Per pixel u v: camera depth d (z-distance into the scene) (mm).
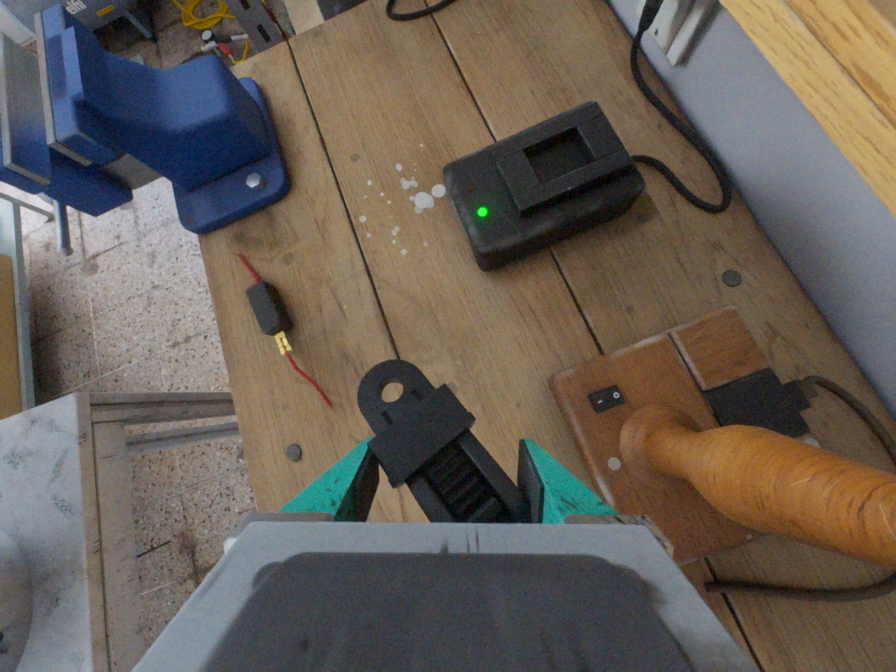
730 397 230
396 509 275
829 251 240
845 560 227
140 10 1705
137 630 378
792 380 252
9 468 389
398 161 340
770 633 225
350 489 108
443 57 356
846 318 247
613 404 234
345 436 293
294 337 319
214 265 348
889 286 216
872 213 209
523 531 68
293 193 351
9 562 354
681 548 217
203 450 1272
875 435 238
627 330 276
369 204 335
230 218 348
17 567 356
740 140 270
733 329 237
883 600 220
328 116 363
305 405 304
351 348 308
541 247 285
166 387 1347
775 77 230
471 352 291
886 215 203
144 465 1296
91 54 266
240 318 331
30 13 1489
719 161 295
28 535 369
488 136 330
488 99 338
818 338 255
